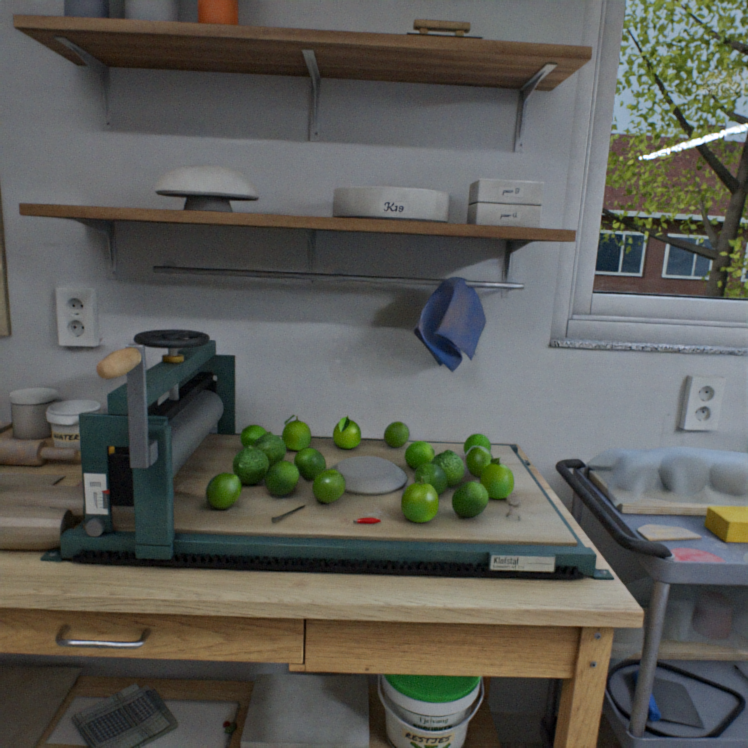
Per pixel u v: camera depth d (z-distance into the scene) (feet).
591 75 4.562
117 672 5.363
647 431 4.986
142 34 3.550
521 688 5.485
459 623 2.801
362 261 4.645
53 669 5.168
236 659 2.810
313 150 4.466
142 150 4.440
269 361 4.795
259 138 4.440
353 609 2.653
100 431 2.770
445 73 4.085
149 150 4.441
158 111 4.385
